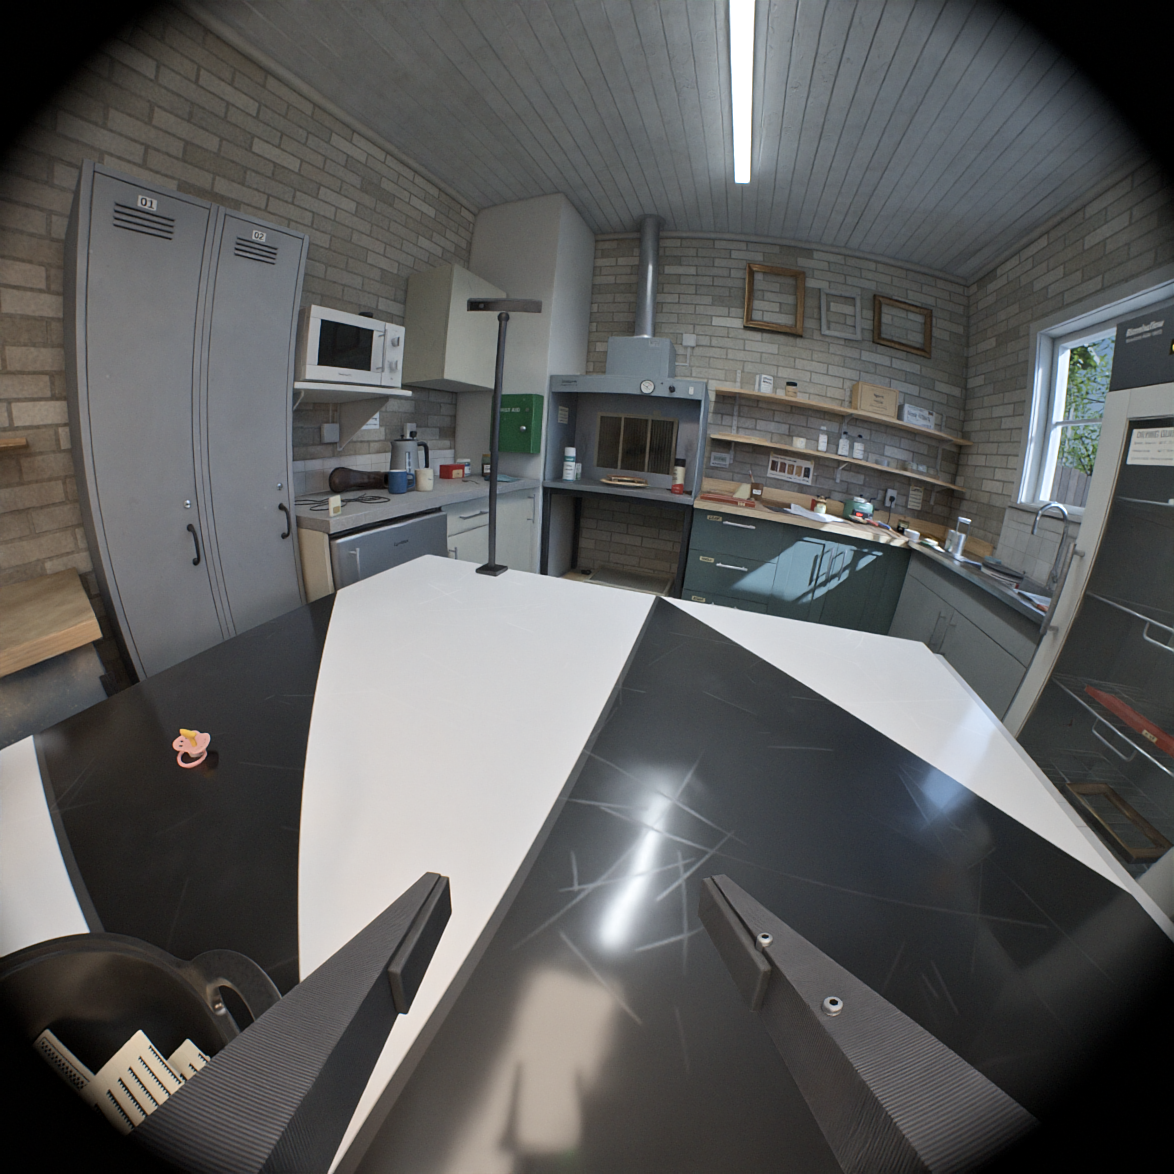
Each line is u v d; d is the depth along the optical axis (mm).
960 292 1476
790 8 411
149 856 174
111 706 306
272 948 157
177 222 420
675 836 313
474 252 1967
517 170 1459
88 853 147
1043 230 743
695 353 2312
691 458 2376
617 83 826
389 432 1861
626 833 317
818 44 494
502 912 233
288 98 642
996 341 1290
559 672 577
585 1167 75
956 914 178
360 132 959
